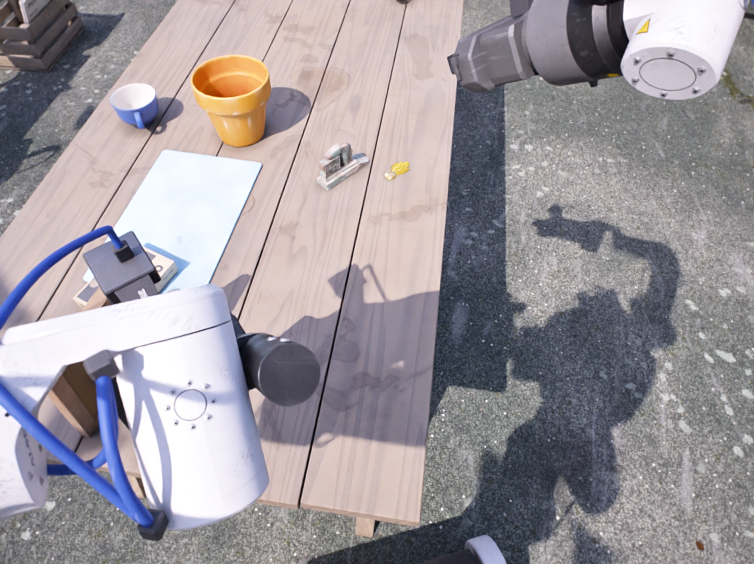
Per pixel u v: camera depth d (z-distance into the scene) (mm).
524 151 2156
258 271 849
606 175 2077
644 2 368
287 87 1149
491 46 487
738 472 1393
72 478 1360
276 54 1226
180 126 1065
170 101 1114
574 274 1783
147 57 1213
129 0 2863
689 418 1483
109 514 1310
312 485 653
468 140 2192
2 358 230
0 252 864
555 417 1480
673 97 389
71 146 1024
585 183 2048
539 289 1743
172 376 260
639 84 392
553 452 1421
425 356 762
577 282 1762
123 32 2664
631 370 1572
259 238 890
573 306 1705
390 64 1209
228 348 282
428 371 748
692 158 2149
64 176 974
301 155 1017
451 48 1253
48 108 2284
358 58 1221
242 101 920
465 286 1746
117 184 963
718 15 339
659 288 1753
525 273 1782
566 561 1263
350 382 736
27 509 244
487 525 1310
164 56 1216
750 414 1492
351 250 878
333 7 1362
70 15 2548
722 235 1899
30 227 898
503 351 1603
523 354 1598
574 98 2379
